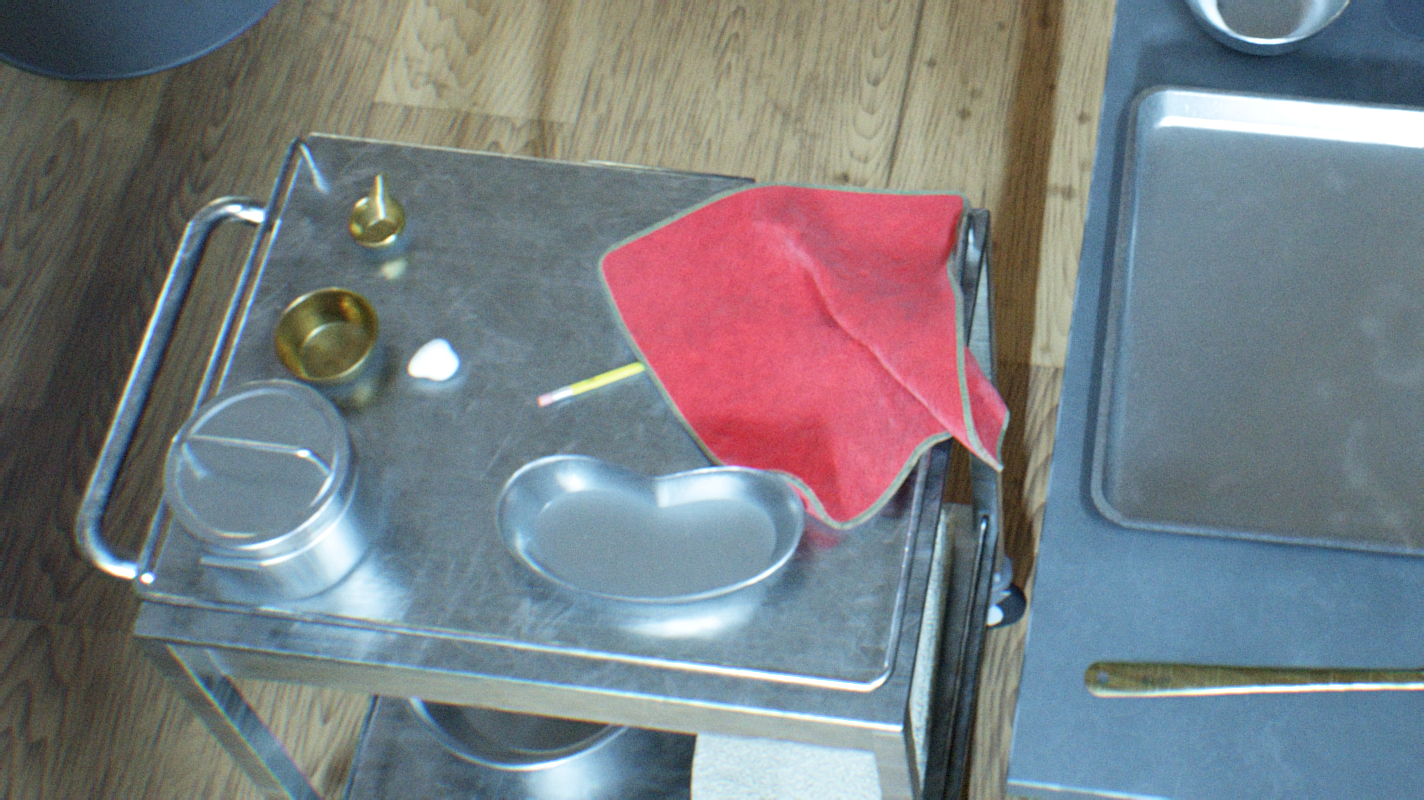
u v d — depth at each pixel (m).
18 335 2.797
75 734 2.542
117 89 2.984
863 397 1.830
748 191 1.937
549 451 1.815
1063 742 1.690
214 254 2.859
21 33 2.925
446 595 1.752
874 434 1.806
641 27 3.049
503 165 1.952
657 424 1.829
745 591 1.757
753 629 1.742
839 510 1.782
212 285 2.837
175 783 2.516
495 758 2.198
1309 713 1.705
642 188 1.942
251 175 2.920
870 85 3.007
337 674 1.812
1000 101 2.997
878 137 2.965
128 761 2.528
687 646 1.734
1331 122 1.958
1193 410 1.831
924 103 2.993
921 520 1.790
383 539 1.775
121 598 2.625
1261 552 1.770
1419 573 1.764
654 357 1.847
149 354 1.864
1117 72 2.000
